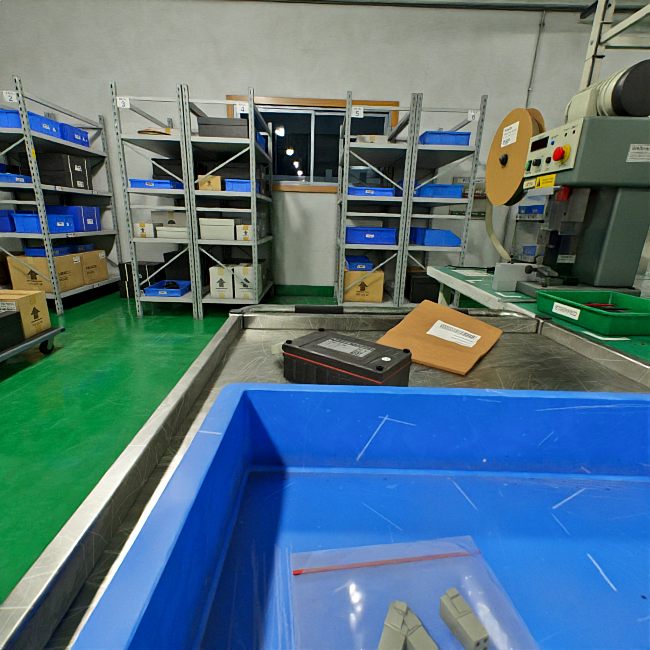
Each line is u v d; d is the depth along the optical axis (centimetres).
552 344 61.1
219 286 352.0
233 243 336.0
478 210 445.0
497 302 96.2
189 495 16.0
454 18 392.4
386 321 65.2
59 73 404.1
